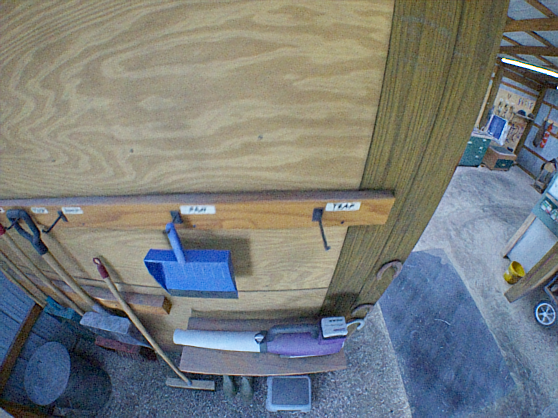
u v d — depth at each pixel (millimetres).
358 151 463
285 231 609
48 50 264
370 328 1739
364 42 325
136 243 623
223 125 414
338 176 503
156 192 505
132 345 1126
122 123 389
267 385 1352
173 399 1229
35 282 767
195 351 848
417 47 323
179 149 439
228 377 1319
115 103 361
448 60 335
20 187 455
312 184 514
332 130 432
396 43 321
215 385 1354
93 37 275
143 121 393
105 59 305
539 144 3815
